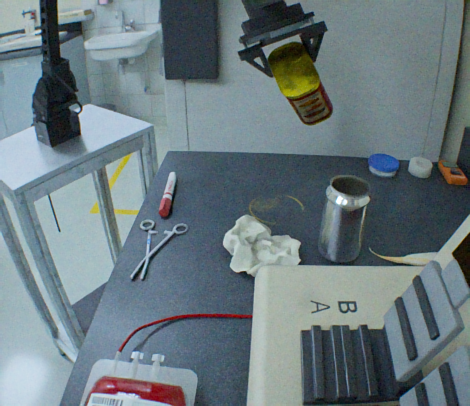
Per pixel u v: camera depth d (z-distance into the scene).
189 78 0.865
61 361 1.400
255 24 0.492
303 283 0.370
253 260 0.574
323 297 0.354
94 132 0.996
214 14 0.779
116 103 3.208
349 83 0.867
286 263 0.562
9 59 2.341
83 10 2.660
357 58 0.832
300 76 0.520
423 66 0.820
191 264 0.585
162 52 0.840
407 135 0.923
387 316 0.290
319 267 0.390
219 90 0.906
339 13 0.778
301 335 0.311
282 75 0.534
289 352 0.304
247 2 0.494
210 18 0.784
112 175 2.637
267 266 0.394
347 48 0.821
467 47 0.771
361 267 0.388
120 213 2.262
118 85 3.116
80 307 1.334
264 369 0.291
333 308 0.342
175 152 0.893
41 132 0.932
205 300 0.525
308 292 0.360
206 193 0.748
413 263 0.560
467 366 0.184
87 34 2.873
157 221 0.675
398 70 0.834
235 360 0.443
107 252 1.974
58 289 0.956
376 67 0.838
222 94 0.911
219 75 0.886
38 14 2.776
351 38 0.807
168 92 0.917
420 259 0.553
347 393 0.255
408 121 0.902
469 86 0.786
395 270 0.379
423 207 0.699
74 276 1.819
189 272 0.571
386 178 0.790
